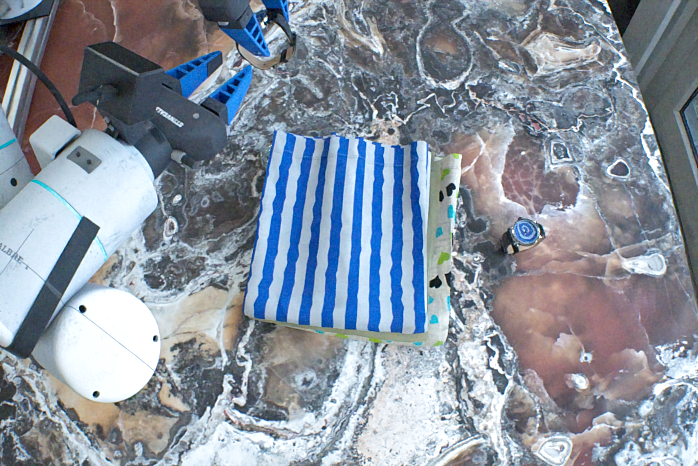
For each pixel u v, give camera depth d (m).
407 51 0.989
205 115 0.540
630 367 0.779
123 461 0.749
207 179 0.906
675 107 1.721
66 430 0.764
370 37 1.002
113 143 0.481
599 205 0.875
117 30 1.031
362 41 0.999
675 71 1.660
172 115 0.536
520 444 0.748
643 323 0.803
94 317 0.464
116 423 0.769
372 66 0.978
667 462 0.722
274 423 0.769
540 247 0.852
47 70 1.004
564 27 1.009
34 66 0.493
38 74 0.497
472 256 0.850
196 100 0.962
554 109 0.941
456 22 1.013
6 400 0.779
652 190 0.883
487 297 0.826
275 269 0.811
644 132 0.924
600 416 0.756
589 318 0.809
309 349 0.806
